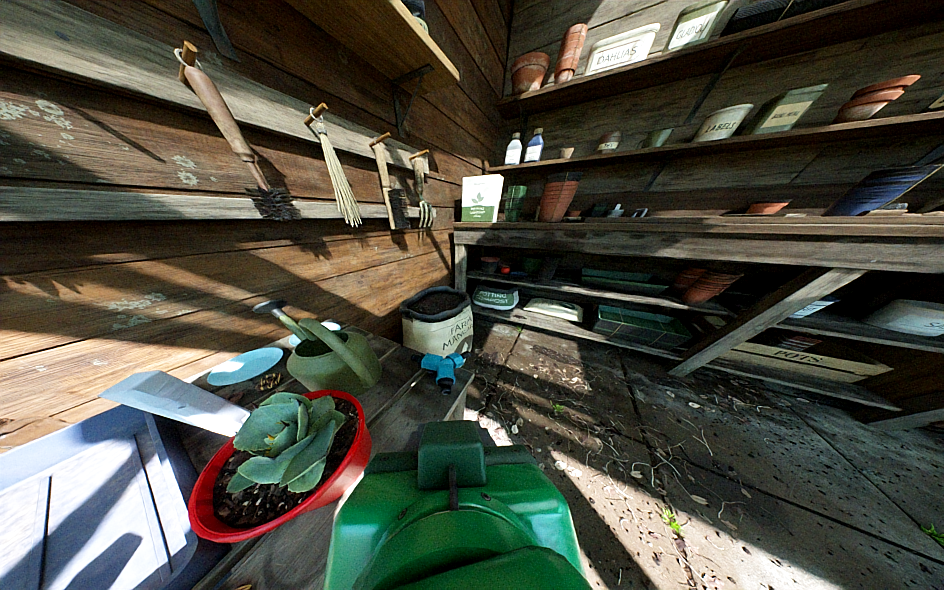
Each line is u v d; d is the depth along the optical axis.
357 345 0.307
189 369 0.399
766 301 0.656
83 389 0.305
